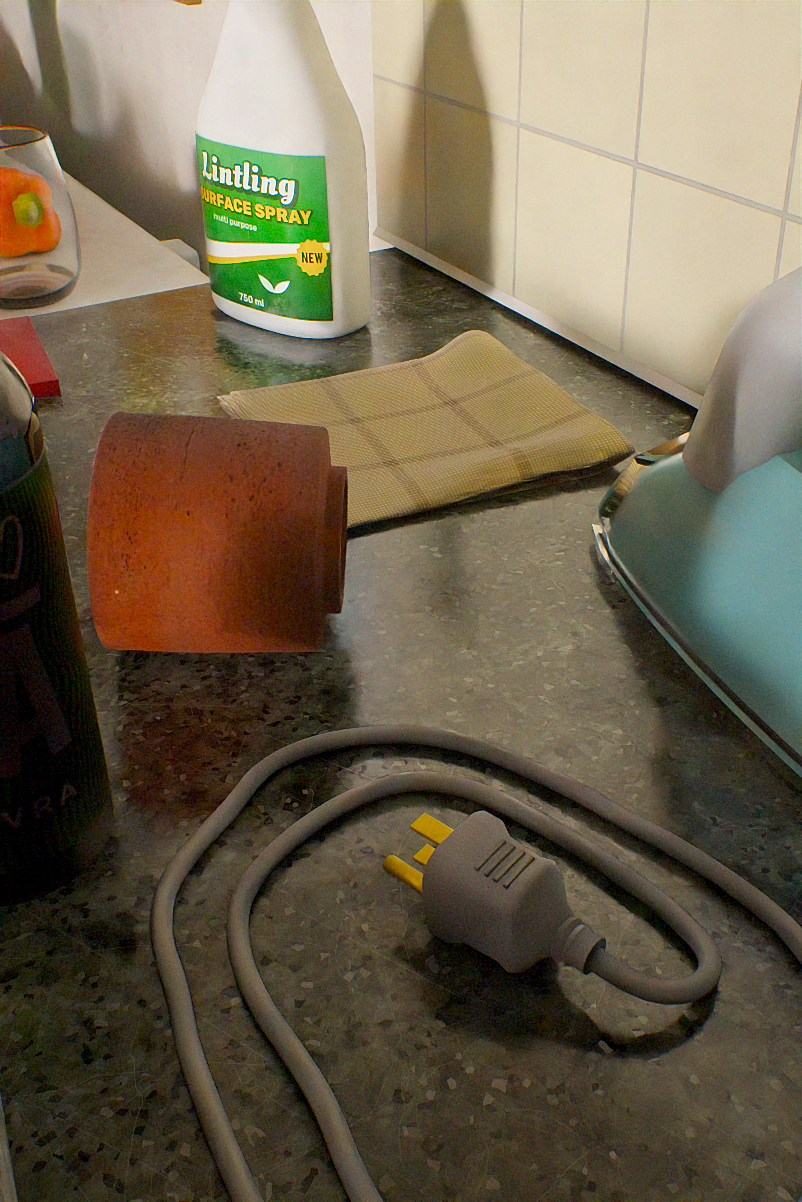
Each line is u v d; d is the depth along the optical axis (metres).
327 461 0.430
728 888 0.348
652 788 0.389
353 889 0.356
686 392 0.620
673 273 0.606
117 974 0.332
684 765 0.397
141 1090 0.302
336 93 0.649
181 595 0.408
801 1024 0.315
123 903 0.353
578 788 0.381
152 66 1.172
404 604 0.478
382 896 0.353
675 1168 0.283
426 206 0.791
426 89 0.753
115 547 0.402
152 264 1.012
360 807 0.384
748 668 0.402
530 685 0.434
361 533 0.523
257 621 0.415
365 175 0.673
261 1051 0.311
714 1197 0.277
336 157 0.651
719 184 0.562
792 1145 0.287
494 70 0.687
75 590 0.490
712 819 0.377
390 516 0.528
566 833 0.364
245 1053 0.310
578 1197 0.277
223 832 0.376
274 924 0.345
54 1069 0.307
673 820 0.377
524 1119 0.294
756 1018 0.316
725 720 0.416
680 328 0.612
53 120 1.518
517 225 0.709
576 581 0.489
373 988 0.326
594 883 0.356
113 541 0.402
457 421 0.603
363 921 0.346
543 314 0.710
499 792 0.380
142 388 0.653
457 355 0.655
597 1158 0.285
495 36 0.678
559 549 0.510
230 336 0.712
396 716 0.421
